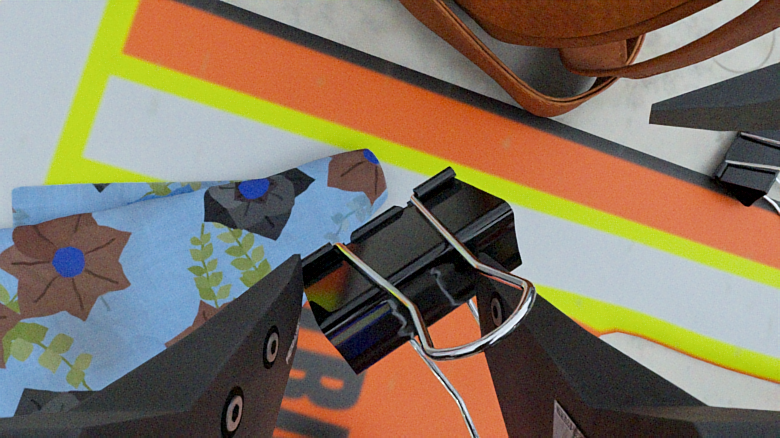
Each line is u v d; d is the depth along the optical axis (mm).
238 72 290
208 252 272
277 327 104
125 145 276
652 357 340
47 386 261
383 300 118
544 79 332
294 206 276
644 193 341
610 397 74
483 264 99
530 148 325
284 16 299
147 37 281
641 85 347
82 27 274
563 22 223
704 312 347
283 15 299
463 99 317
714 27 361
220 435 82
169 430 66
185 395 74
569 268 327
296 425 289
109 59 276
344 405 295
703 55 218
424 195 144
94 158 273
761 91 101
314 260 139
